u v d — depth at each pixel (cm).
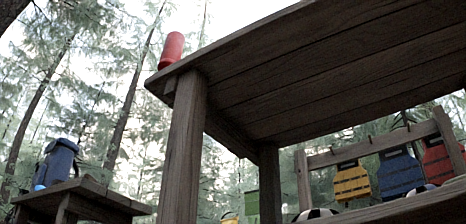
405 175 188.7
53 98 1453.7
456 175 155.1
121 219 105.5
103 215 98.7
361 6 63.1
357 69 82.0
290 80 87.7
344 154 225.3
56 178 141.2
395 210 33.2
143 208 105.5
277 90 92.0
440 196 30.1
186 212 59.9
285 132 113.5
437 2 58.0
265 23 70.2
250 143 115.9
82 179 85.9
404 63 78.1
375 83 86.9
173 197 60.3
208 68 84.3
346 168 224.0
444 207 32.4
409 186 181.8
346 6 63.7
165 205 60.4
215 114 98.7
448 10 59.2
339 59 79.1
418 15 62.6
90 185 88.0
